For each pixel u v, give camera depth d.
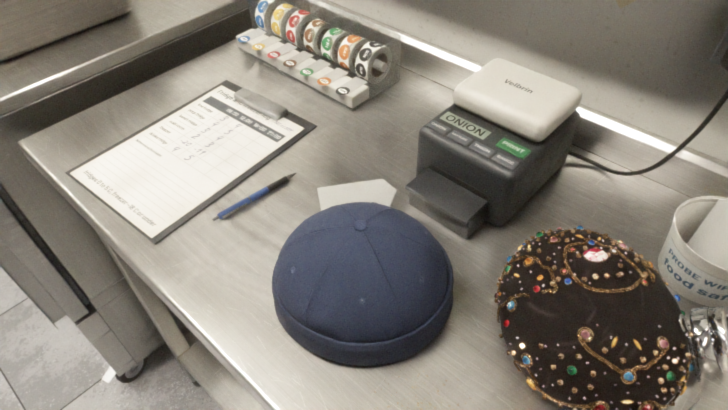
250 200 0.724
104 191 0.750
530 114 0.633
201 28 1.047
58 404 1.464
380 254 0.513
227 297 0.622
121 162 0.794
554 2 0.716
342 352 0.532
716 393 0.524
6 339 1.614
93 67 0.924
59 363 1.551
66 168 0.795
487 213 0.673
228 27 1.091
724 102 0.581
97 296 1.187
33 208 0.972
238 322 0.597
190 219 0.712
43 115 0.902
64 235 1.047
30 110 0.882
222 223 0.705
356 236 0.522
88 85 0.934
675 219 0.587
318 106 0.887
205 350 1.344
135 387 1.491
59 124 0.873
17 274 1.050
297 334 0.549
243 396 1.256
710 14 0.597
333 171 0.771
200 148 0.812
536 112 0.634
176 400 1.460
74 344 1.593
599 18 0.686
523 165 0.624
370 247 0.515
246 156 0.796
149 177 0.769
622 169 0.754
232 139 0.825
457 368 0.550
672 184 0.720
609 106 0.745
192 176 0.768
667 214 0.692
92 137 0.846
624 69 0.700
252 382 0.546
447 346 0.568
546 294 0.507
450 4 0.839
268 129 0.840
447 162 0.672
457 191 0.672
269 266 0.652
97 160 0.799
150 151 0.811
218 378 1.290
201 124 0.855
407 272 0.516
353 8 1.003
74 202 0.746
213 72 0.973
